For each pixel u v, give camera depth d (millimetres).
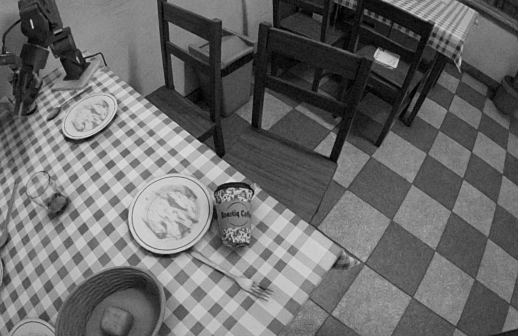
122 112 763
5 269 455
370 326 1113
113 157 667
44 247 506
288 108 1886
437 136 1834
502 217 1463
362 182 1570
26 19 417
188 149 696
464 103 2101
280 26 1701
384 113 1924
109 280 451
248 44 1562
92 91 817
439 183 1595
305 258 552
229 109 1763
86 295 428
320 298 1189
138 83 1404
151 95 1249
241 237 517
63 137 697
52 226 539
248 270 531
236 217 527
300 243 571
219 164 675
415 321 1120
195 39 1552
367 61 770
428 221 1439
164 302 419
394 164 1661
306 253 559
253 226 587
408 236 1384
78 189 604
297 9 1878
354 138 1763
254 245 563
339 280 1241
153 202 595
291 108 1888
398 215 1456
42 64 512
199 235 548
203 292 499
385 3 1101
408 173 1627
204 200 596
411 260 1305
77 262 500
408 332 1091
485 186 1600
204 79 1638
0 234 502
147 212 579
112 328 398
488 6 1863
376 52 1583
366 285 1229
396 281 1240
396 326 1111
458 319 1112
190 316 469
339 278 1247
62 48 739
